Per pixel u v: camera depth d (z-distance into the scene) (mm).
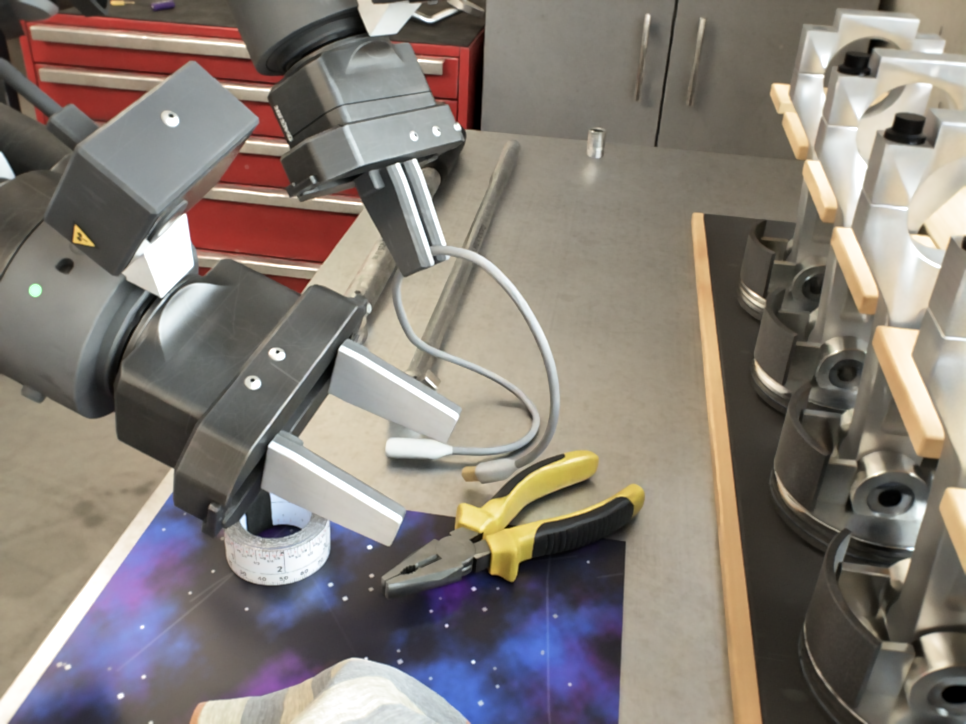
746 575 510
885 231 457
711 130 1710
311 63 480
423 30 1773
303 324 390
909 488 508
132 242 311
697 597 517
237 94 1767
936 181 573
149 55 1783
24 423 2169
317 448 620
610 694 455
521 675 462
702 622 501
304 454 365
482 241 906
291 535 504
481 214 939
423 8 1963
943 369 344
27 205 368
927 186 575
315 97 484
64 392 371
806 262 743
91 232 316
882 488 511
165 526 545
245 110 337
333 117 483
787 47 1616
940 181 572
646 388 703
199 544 533
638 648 483
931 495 398
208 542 534
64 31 1760
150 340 366
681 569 536
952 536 351
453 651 474
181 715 434
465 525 526
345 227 1902
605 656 475
